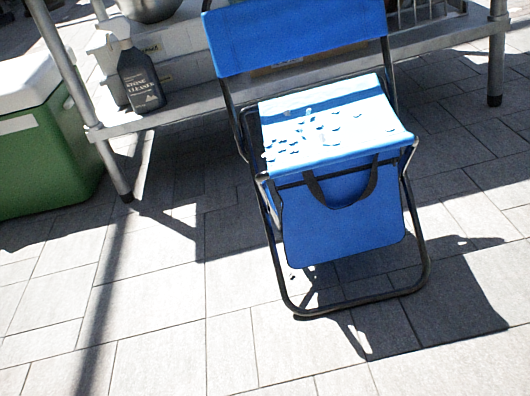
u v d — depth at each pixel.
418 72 1.700
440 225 1.041
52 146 1.367
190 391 0.849
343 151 0.722
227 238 1.183
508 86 1.465
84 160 1.486
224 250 1.148
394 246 1.022
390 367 0.794
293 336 0.893
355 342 0.850
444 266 0.944
